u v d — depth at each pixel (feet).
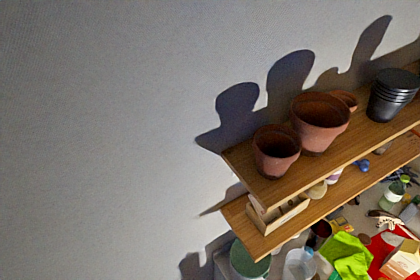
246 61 2.195
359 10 2.561
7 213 1.887
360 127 2.962
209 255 4.193
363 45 2.946
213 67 2.053
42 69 1.467
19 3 1.270
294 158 2.247
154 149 2.241
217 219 3.620
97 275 2.904
